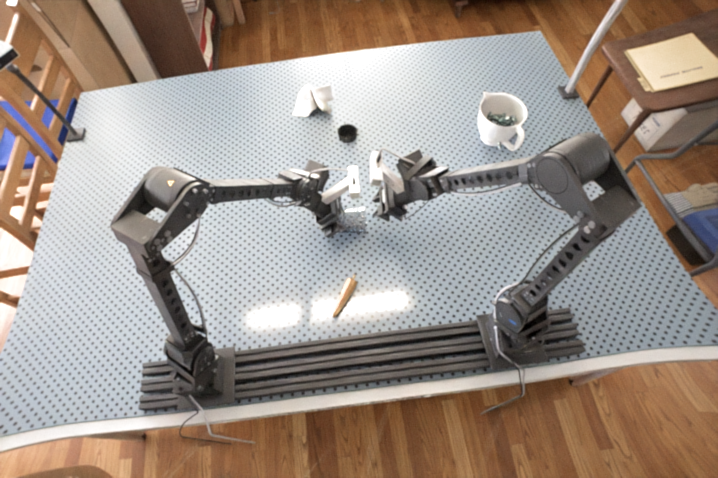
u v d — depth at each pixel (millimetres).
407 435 1602
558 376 988
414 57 1547
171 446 1639
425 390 971
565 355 972
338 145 1361
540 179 570
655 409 1579
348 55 1579
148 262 611
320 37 2854
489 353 964
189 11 2470
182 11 2092
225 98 1510
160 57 2310
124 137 1452
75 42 1861
